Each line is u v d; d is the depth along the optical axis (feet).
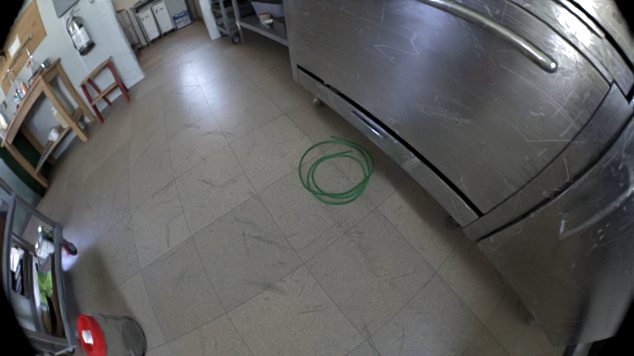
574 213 0.489
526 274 0.909
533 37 0.415
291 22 1.904
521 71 0.566
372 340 1.417
